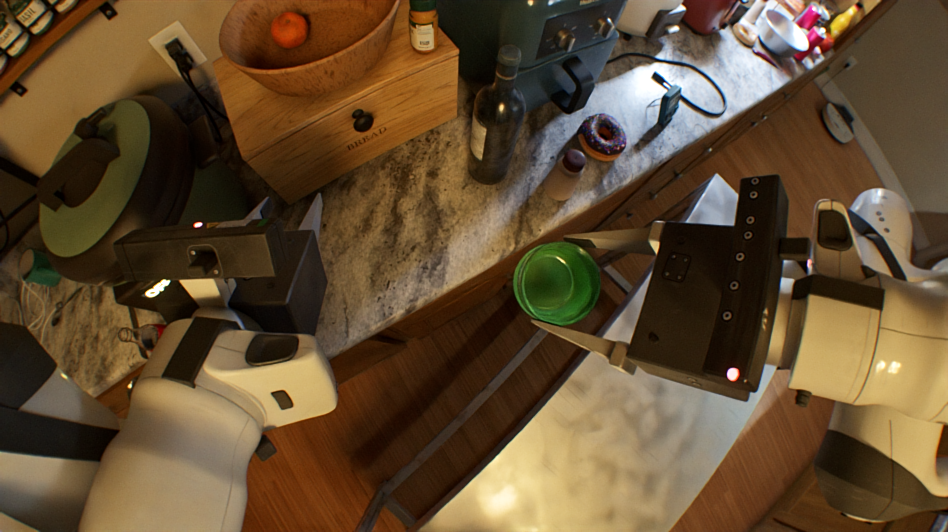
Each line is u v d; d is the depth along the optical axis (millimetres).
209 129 485
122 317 612
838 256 155
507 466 575
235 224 205
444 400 1440
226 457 160
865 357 124
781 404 1388
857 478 140
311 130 523
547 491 562
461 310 1252
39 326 599
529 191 674
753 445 1345
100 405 165
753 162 1732
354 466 1368
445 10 601
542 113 719
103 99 504
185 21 498
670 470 563
